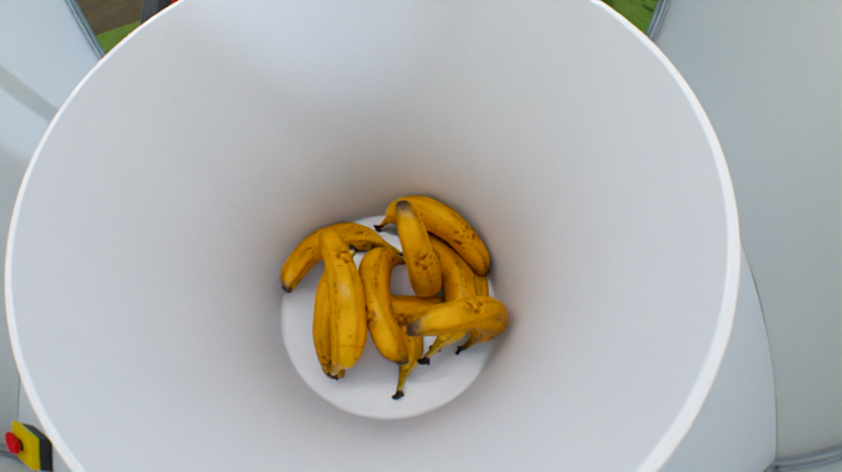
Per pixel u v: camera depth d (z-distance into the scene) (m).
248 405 0.177
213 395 0.155
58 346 0.074
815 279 0.191
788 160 0.276
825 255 0.181
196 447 0.090
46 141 0.116
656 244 0.111
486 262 0.360
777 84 0.290
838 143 0.174
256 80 0.261
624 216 0.147
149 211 0.197
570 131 0.201
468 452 0.119
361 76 0.294
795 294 0.225
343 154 0.364
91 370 0.082
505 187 0.303
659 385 0.060
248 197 0.312
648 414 0.053
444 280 0.360
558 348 0.165
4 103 0.354
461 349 0.340
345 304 0.277
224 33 0.220
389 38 0.263
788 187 0.274
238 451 0.108
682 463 0.194
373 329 0.284
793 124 0.263
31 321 0.068
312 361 0.350
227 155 0.273
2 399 0.196
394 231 0.455
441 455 0.130
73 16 0.514
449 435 0.167
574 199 0.207
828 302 0.152
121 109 0.171
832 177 0.185
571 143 0.203
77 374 0.073
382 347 0.275
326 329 0.297
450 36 0.244
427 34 0.252
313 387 0.329
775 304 0.262
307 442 0.161
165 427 0.090
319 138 0.337
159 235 0.203
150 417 0.089
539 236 0.264
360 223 0.466
